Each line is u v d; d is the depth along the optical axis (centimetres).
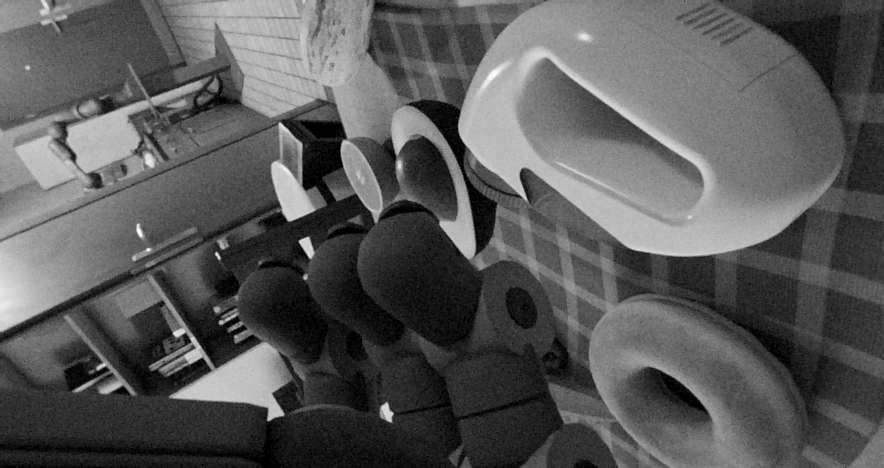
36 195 503.0
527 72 17.3
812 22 14.1
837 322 17.8
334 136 108.1
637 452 33.7
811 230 17.0
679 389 27.0
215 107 460.8
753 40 13.4
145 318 244.9
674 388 27.3
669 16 13.9
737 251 19.9
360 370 15.3
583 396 33.3
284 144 102.4
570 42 15.0
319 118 235.6
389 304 10.8
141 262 153.6
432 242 10.5
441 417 13.0
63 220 200.8
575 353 34.2
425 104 27.7
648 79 13.5
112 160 531.4
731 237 13.8
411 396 13.3
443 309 10.6
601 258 27.1
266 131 237.8
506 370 10.6
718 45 13.1
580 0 15.4
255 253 78.0
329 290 12.7
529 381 10.5
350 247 12.9
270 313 14.0
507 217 33.0
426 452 5.1
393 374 13.6
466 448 11.2
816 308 18.2
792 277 18.4
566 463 10.0
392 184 41.7
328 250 12.9
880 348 17.0
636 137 18.2
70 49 516.1
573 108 19.1
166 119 491.7
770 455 19.6
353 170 44.4
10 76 497.3
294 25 243.9
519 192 20.5
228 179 196.0
